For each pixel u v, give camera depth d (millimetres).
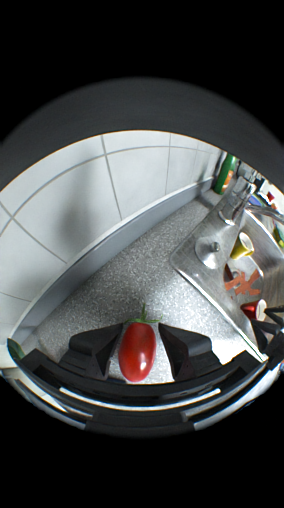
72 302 150
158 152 90
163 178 135
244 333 95
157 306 145
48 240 81
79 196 78
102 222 124
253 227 257
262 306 164
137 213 156
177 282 159
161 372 93
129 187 112
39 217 59
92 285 163
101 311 144
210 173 226
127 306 147
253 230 263
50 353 95
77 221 96
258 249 274
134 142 64
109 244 152
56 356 95
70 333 124
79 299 152
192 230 204
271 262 223
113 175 86
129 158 79
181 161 124
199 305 139
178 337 63
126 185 106
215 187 270
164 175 131
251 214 240
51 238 83
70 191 68
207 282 152
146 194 140
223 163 176
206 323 125
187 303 143
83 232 112
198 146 107
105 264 179
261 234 233
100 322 136
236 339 97
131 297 153
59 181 54
